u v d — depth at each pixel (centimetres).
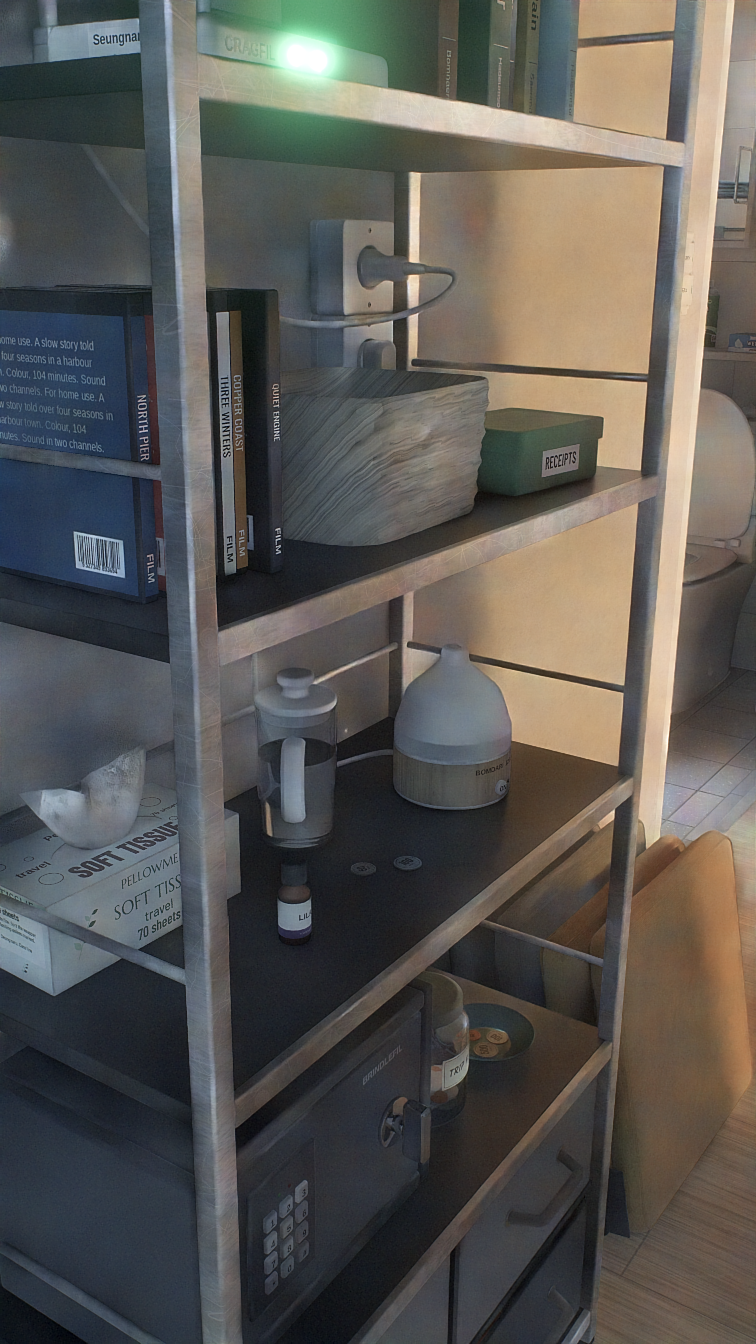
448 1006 118.7
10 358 73.0
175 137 57.5
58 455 68.3
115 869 90.4
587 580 182.4
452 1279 113.5
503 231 143.9
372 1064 102.0
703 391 345.9
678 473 204.7
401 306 125.2
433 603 146.7
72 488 72.9
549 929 165.2
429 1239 107.7
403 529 88.5
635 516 192.9
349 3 90.1
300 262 114.9
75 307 68.9
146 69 57.2
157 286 60.3
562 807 117.6
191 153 58.5
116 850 93.3
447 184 132.5
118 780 94.7
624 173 167.2
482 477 105.6
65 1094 93.7
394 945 94.2
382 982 89.4
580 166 110.0
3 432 75.0
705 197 192.1
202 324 61.2
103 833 93.7
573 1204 137.6
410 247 123.1
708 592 334.1
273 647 122.5
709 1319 153.2
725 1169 178.1
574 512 101.2
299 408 84.2
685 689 352.2
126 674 106.1
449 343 138.8
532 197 148.0
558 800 119.1
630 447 186.3
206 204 103.4
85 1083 95.0
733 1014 186.9
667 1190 167.4
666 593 210.6
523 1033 133.6
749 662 389.4
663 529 203.8
